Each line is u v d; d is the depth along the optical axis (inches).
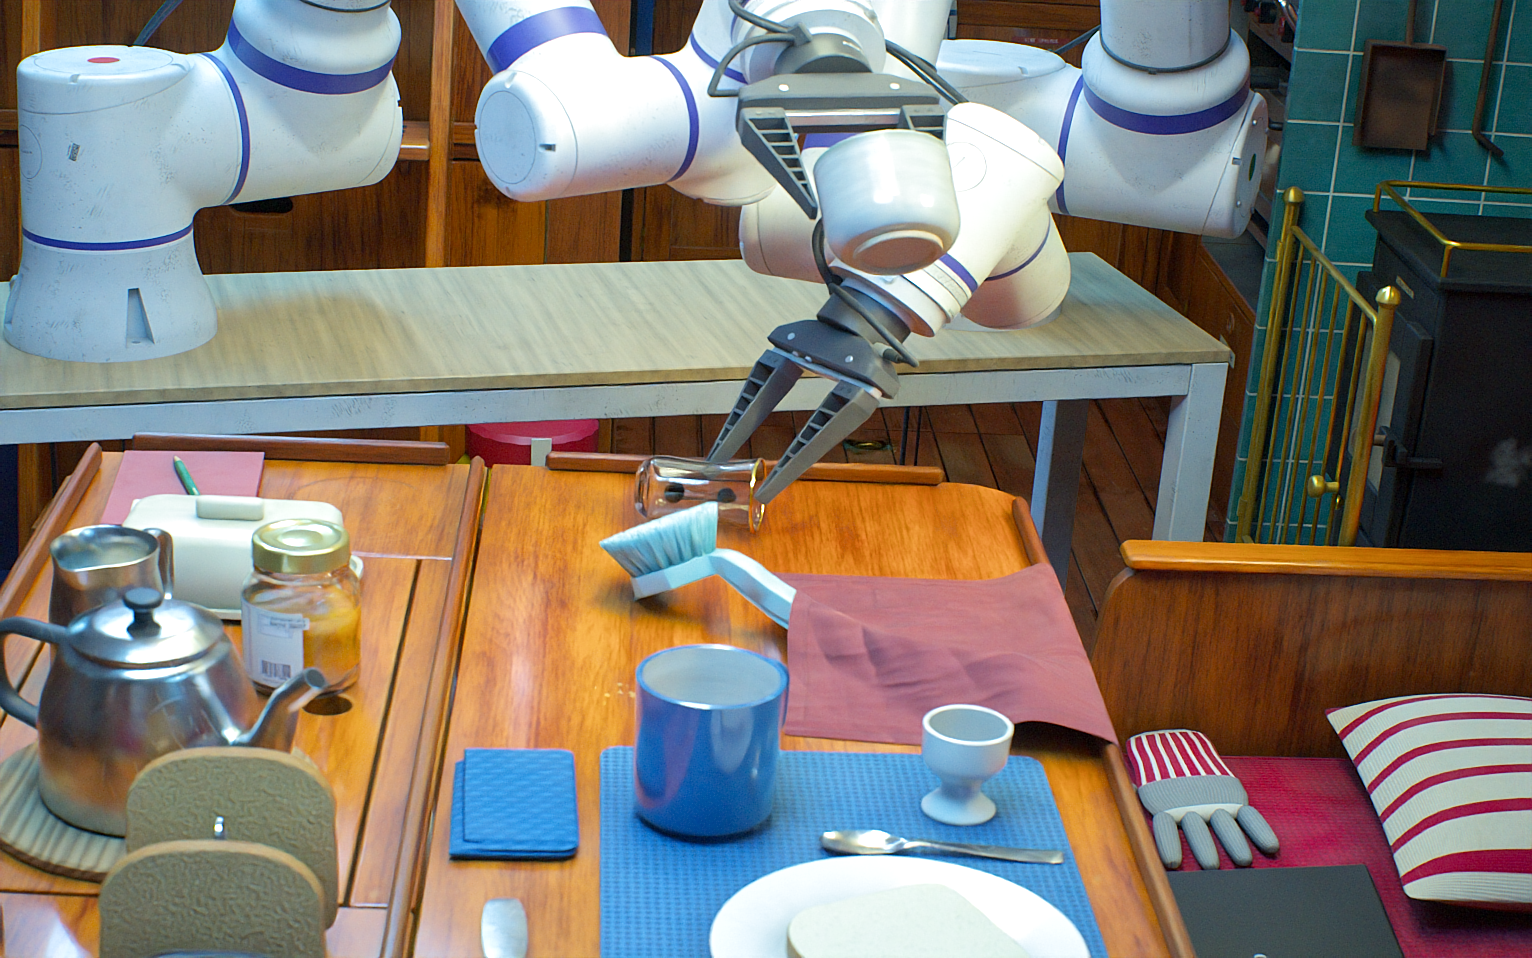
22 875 51.52
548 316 97.51
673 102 69.07
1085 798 57.70
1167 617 83.21
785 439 159.51
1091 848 55.47
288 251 125.28
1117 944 51.64
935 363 95.18
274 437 74.83
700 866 53.53
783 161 62.61
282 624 59.03
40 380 87.51
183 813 48.38
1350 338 92.97
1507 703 80.32
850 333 71.27
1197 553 82.28
